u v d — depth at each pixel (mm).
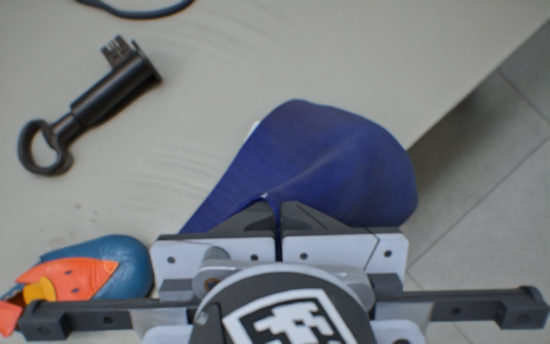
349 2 352
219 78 349
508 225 1077
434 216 1082
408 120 345
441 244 1076
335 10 352
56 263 300
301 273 103
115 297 309
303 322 85
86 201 344
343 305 98
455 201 1084
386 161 297
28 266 340
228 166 337
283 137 330
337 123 321
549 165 1087
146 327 123
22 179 346
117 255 312
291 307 89
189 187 343
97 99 325
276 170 329
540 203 1080
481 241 1075
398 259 132
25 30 355
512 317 125
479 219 1079
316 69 349
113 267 306
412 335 114
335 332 85
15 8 356
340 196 247
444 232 1078
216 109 347
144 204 343
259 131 330
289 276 101
